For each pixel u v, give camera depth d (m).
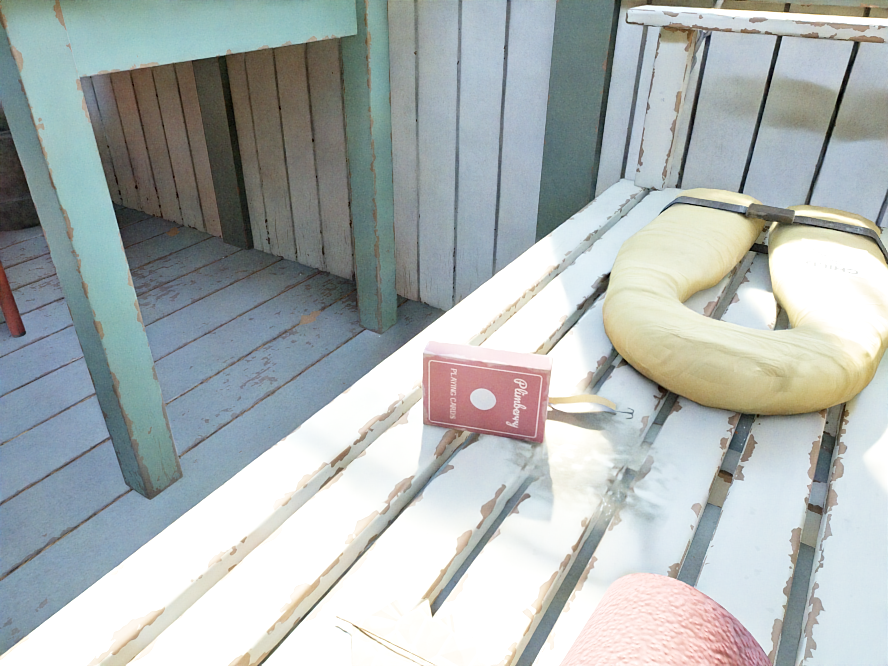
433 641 0.340
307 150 1.559
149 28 0.817
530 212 1.300
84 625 0.348
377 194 1.282
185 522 0.410
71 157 0.759
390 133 1.262
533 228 1.311
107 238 0.826
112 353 0.879
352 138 1.244
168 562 0.384
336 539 0.400
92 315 0.841
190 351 1.374
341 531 0.405
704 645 0.258
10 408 1.202
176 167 1.868
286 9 0.991
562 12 1.081
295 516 0.415
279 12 0.981
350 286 1.639
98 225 0.811
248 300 1.570
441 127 1.328
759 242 0.917
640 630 0.266
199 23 0.874
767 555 0.393
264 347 1.391
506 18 1.161
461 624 0.351
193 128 1.755
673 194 0.956
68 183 0.765
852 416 0.510
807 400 0.481
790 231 0.718
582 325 0.626
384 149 1.260
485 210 1.356
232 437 1.139
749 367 0.486
